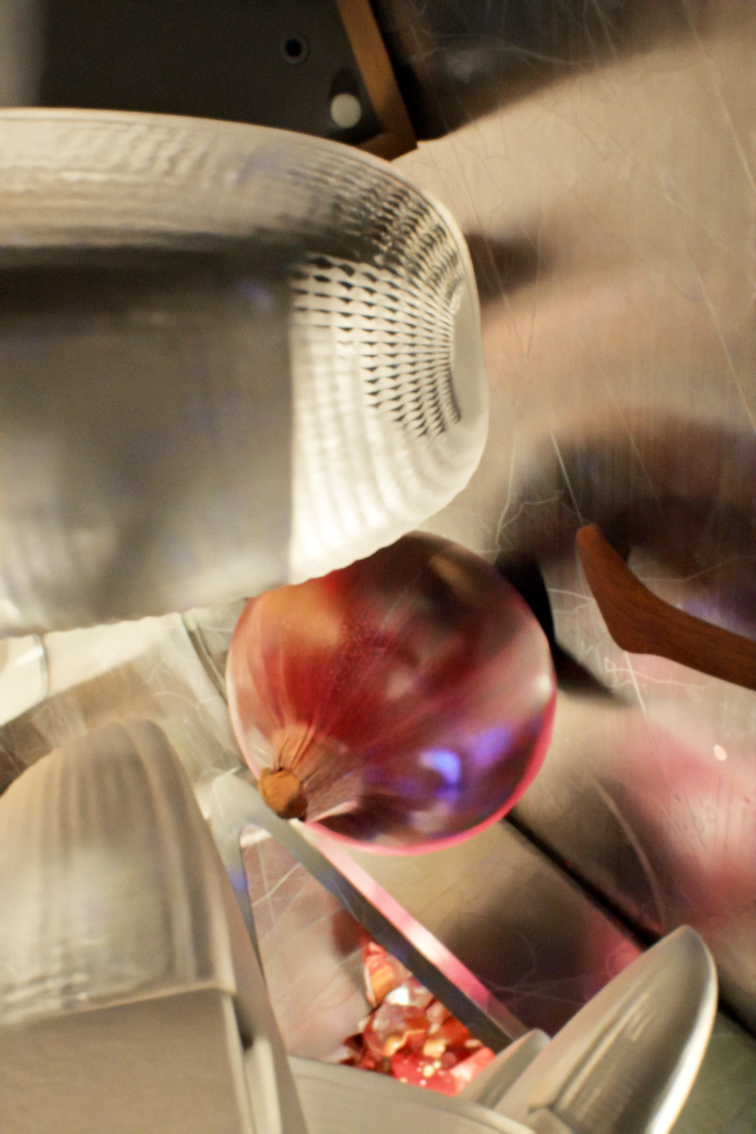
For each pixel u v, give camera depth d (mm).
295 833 447
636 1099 216
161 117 90
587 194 335
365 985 542
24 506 86
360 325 84
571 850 453
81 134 88
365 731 386
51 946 83
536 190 347
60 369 83
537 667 398
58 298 82
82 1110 72
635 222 328
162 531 86
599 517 380
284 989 526
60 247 82
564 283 353
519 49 332
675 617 338
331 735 388
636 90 311
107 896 85
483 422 90
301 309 83
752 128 293
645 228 327
